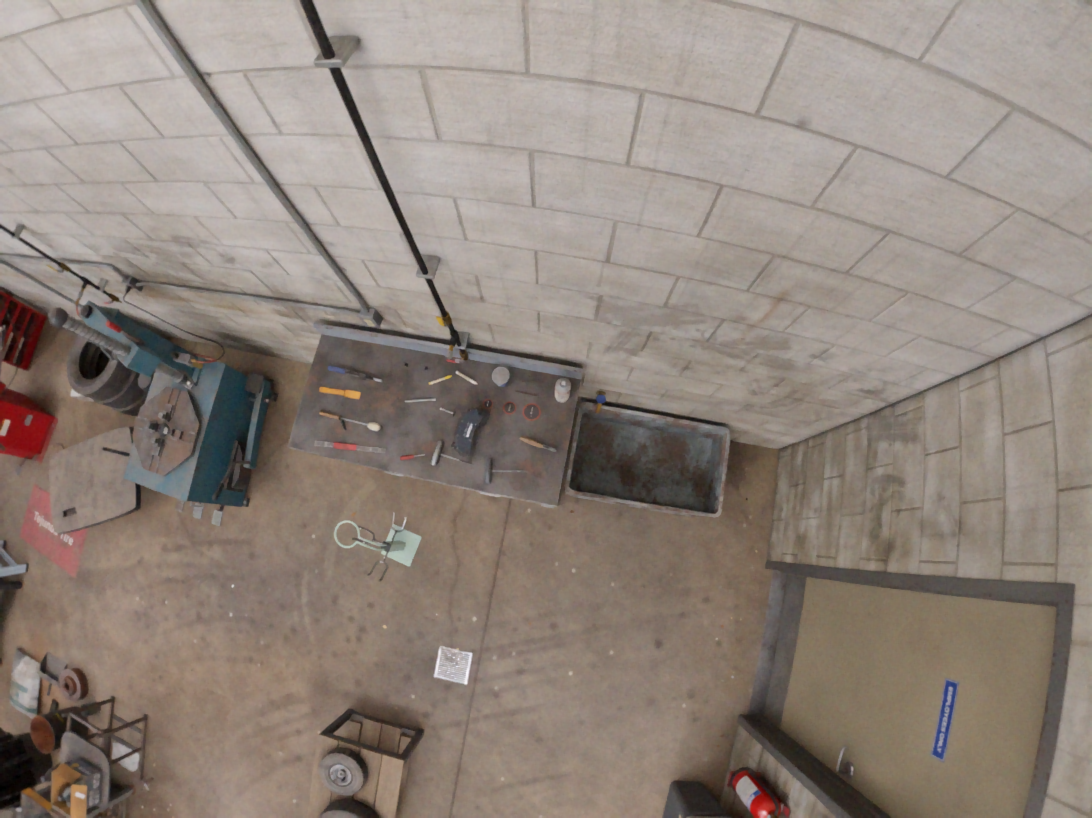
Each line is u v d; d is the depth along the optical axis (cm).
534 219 121.5
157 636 268.2
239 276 187.9
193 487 240.3
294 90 85.2
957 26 47.2
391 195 108.8
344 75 80.9
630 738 260.3
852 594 210.3
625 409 269.9
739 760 242.8
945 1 44.6
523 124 89.6
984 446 130.7
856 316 131.1
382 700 264.7
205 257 173.5
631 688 268.7
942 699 132.5
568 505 297.6
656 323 166.5
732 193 96.8
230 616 274.8
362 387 224.5
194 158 109.6
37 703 243.1
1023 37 43.9
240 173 115.5
